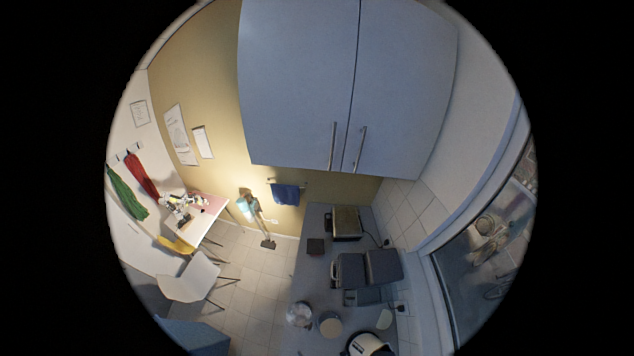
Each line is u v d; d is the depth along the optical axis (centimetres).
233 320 51.2
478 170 15.6
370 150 38.3
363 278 34.0
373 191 92.2
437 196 33.1
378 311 34.5
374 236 76.2
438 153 33.1
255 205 104.4
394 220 62.4
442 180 31.1
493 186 12.2
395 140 34.8
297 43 18.8
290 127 35.4
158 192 65.7
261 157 42.8
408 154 37.2
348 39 17.4
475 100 11.8
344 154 40.2
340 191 94.4
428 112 26.3
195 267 59.8
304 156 41.7
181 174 99.8
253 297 81.8
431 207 35.6
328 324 25.7
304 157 42.0
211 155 78.7
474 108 13.2
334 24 14.6
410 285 31.2
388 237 63.5
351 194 95.7
